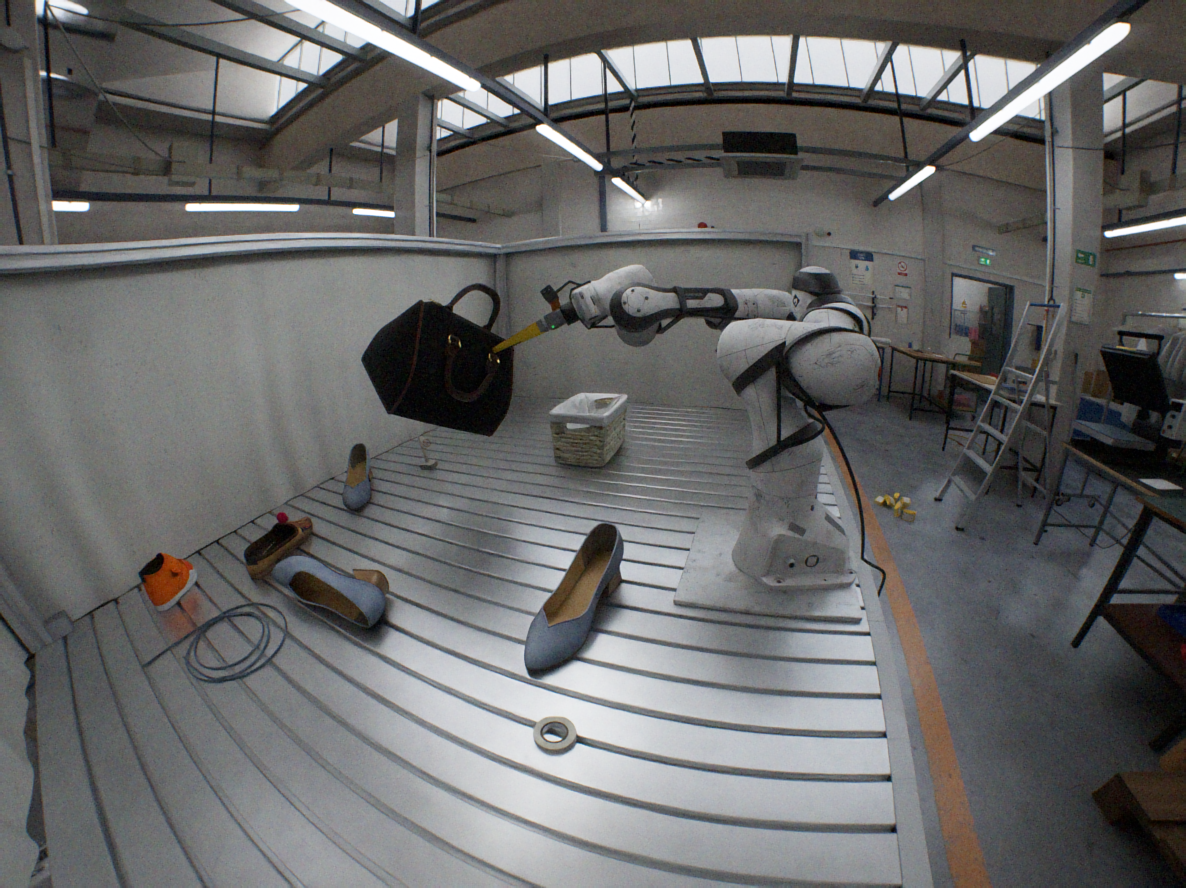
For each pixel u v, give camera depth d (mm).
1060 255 1873
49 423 332
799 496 575
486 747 361
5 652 208
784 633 509
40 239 816
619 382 1759
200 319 624
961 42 1595
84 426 396
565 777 329
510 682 456
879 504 2592
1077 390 2027
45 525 326
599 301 879
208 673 363
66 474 363
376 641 503
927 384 5484
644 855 242
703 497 923
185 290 571
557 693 442
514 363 1900
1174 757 414
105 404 432
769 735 357
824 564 587
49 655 274
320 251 921
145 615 423
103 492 436
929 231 4689
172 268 528
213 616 474
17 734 160
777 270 1398
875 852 196
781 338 531
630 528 812
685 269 1520
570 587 606
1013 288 4372
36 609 291
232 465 752
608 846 253
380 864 208
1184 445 941
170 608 459
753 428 607
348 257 1022
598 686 452
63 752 177
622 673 471
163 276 512
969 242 4498
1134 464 1107
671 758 348
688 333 1598
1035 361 3796
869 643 456
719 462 1111
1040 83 1048
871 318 5623
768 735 357
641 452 1203
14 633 249
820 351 488
